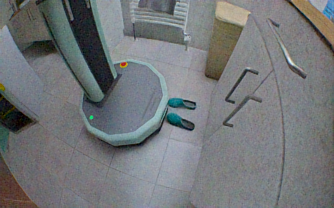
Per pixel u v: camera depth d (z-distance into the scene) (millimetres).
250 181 214
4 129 678
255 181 198
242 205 198
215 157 483
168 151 839
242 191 225
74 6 277
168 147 850
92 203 625
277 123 194
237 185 256
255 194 179
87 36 410
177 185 742
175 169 789
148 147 842
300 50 142
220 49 811
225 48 788
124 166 773
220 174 378
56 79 1042
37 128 797
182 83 1079
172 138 879
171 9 885
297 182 100
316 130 97
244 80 401
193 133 902
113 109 677
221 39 736
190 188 736
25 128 745
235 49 559
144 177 753
